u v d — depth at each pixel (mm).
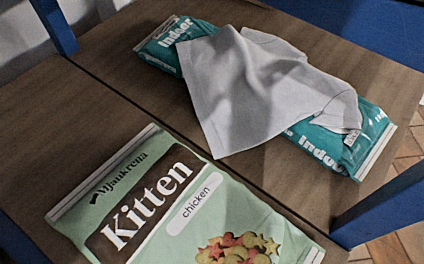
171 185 427
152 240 386
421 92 645
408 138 1765
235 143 560
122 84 643
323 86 568
